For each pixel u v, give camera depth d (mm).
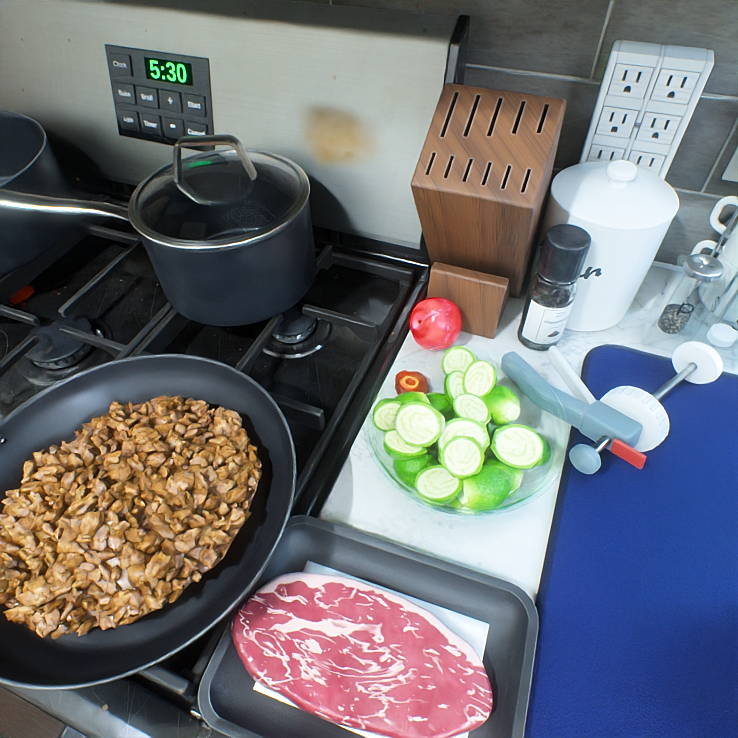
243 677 395
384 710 363
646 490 484
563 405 506
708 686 384
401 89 566
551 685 387
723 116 549
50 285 726
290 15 577
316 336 644
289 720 377
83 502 404
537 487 494
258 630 391
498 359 596
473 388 491
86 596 388
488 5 558
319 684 374
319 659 384
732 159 569
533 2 541
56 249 725
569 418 507
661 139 555
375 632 396
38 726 1157
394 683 374
